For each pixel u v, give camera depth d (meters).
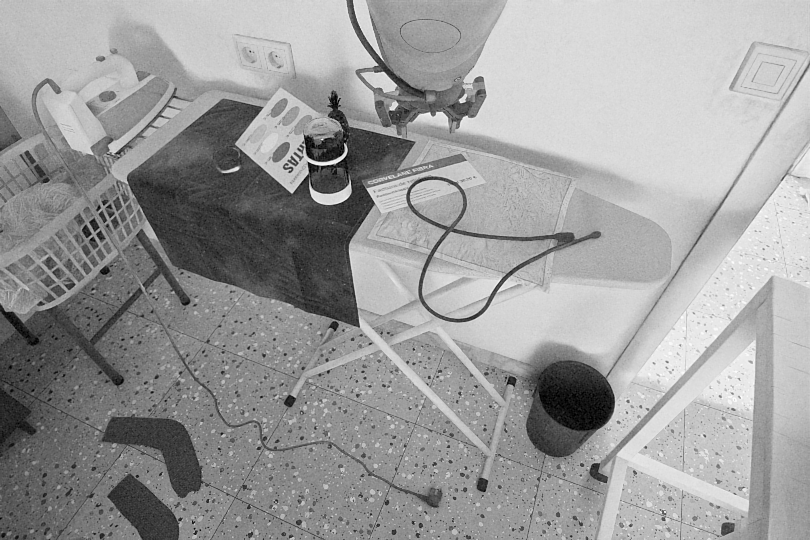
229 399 1.540
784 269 1.905
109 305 1.785
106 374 1.518
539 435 1.370
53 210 1.262
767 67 0.712
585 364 1.343
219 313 1.763
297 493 1.351
